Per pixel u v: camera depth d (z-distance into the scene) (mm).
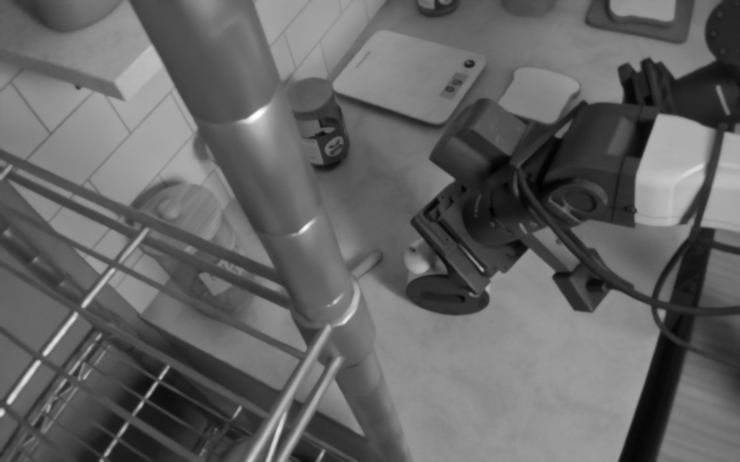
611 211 422
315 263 199
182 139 779
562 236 415
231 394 221
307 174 173
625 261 751
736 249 383
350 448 829
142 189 746
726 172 364
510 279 761
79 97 623
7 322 641
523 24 1044
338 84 1004
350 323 236
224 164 158
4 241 556
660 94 498
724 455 631
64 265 690
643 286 727
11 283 632
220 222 683
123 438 888
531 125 468
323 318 230
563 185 414
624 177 390
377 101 965
